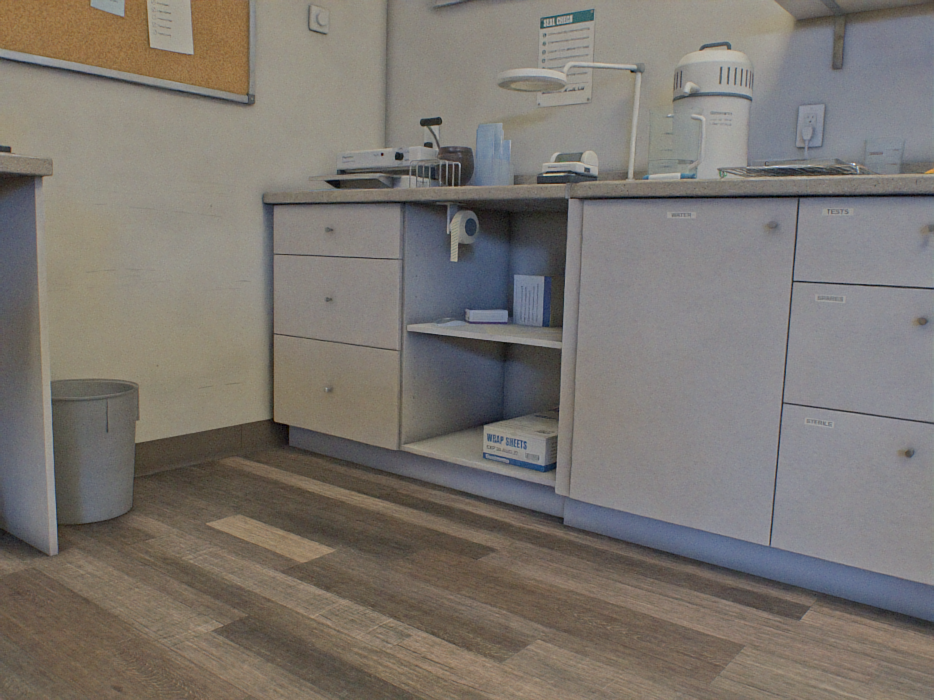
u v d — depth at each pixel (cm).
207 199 261.5
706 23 238.9
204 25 252.0
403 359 250.2
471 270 272.1
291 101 283.9
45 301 178.9
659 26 248.0
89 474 205.8
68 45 219.7
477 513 226.8
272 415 292.3
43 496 185.1
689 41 242.6
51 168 173.4
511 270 288.7
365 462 271.9
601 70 261.4
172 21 243.2
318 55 291.1
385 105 320.5
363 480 255.1
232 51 261.1
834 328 166.1
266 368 287.9
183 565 183.5
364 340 257.1
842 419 166.6
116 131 234.8
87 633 150.0
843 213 163.0
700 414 185.7
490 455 239.0
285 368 282.5
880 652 151.9
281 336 282.3
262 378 287.0
